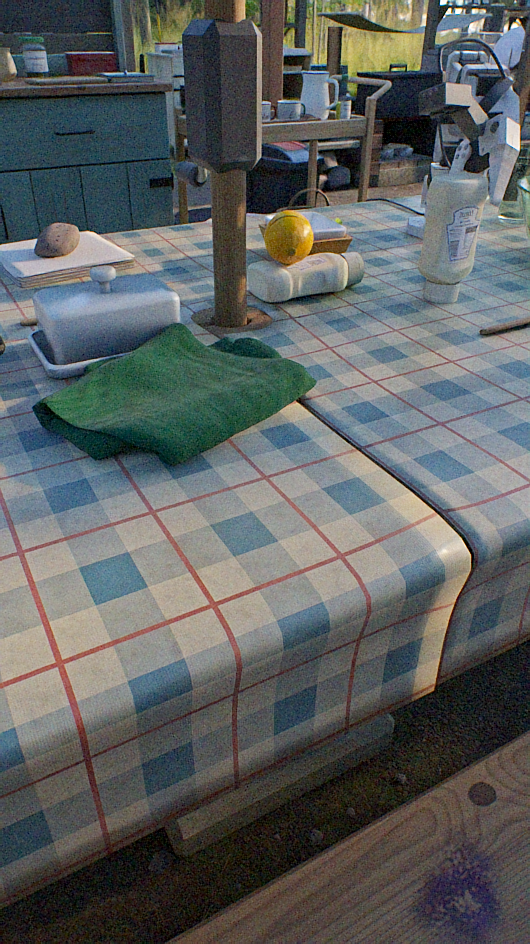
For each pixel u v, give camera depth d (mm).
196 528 453
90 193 2320
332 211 1210
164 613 387
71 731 340
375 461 530
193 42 616
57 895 939
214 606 393
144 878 958
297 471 513
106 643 369
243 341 678
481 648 543
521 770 620
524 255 1001
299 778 1017
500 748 641
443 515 473
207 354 657
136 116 2266
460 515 467
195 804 447
